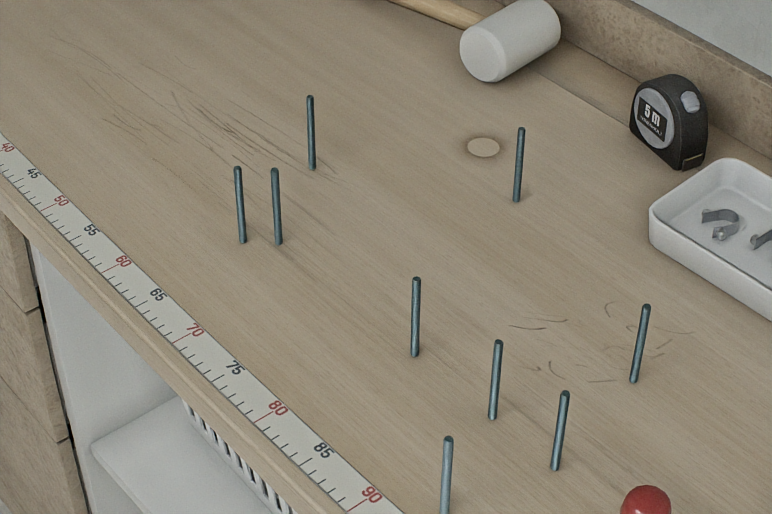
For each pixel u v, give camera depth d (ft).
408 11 4.342
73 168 3.691
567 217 3.533
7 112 3.906
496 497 2.816
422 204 3.571
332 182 3.642
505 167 3.698
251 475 4.502
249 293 3.301
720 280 3.290
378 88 3.993
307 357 3.134
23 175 3.661
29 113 3.901
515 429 2.964
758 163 3.727
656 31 3.877
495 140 3.790
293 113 3.892
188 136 3.805
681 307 3.268
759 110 3.689
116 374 4.524
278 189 3.324
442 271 3.367
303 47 4.169
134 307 3.256
